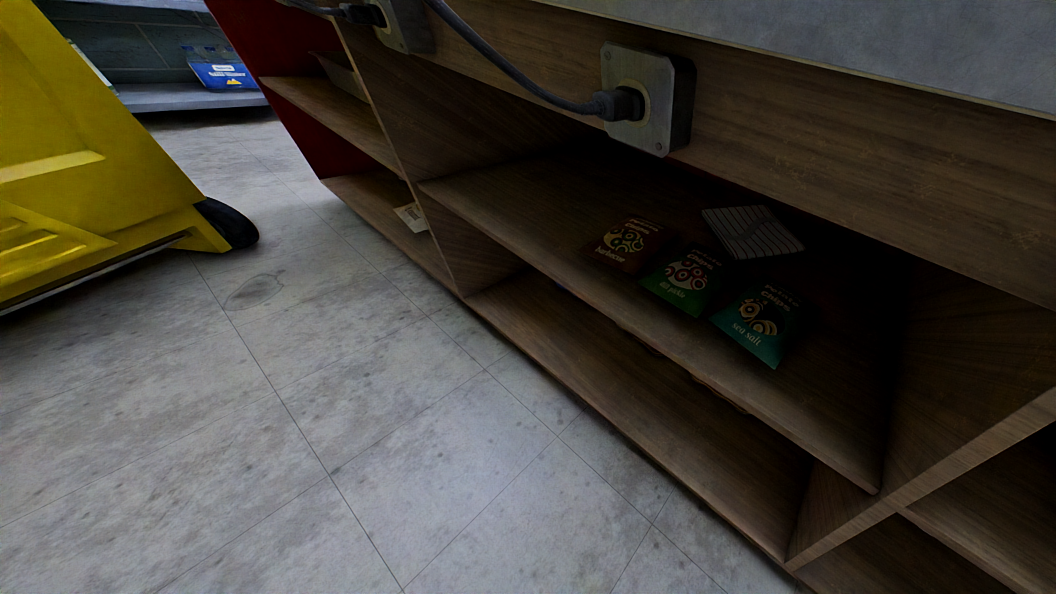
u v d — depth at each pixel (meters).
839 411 0.418
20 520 0.533
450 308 1.004
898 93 0.210
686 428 0.717
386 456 0.681
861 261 0.728
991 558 0.317
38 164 0.689
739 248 0.661
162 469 0.609
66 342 0.754
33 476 0.575
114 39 1.519
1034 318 0.248
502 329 0.843
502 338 0.949
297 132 1.146
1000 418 0.232
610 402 0.736
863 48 0.149
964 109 0.197
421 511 0.621
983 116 0.194
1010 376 0.243
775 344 0.452
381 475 0.655
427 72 0.631
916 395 0.378
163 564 0.521
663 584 0.596
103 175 0.761
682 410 0.749
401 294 1.015
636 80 0.267
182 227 0.911
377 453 0.682
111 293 0.865
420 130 0.660
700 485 0.634
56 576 0.495
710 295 0.520
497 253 0.930
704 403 0.771
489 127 0.769
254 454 0.648
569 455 0.737
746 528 0.591
